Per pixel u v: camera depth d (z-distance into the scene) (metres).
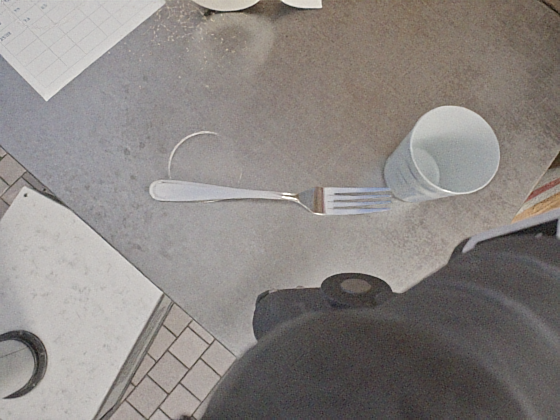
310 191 0.290
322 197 0.293
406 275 0.289
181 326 1.105
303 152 0.303
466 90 0.321
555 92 0.325
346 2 0.331
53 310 0.811
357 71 0.319
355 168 0.303
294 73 0.315
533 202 0.406
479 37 0.331
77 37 0.311
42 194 0.875
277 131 0.305
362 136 0.308
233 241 0.287
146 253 0.282
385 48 0.324
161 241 0.284
